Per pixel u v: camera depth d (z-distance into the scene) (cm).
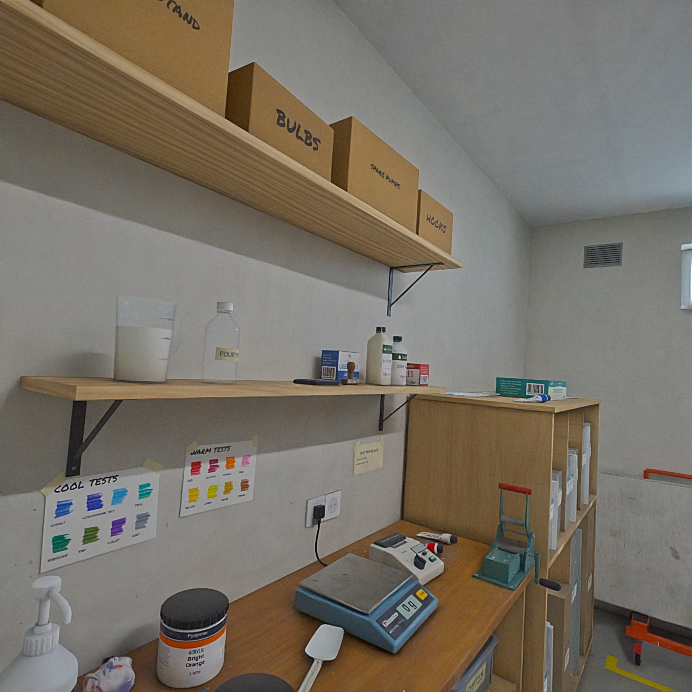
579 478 218.8
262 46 119.7
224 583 112.5
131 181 91.5
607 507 280.2
